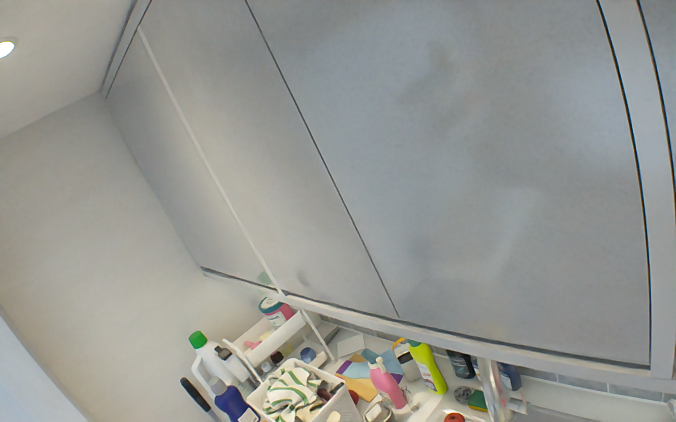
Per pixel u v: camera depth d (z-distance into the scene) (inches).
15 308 41.31
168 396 53.83
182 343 56.14
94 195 49.26
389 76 16.05
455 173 16.41
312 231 27.42
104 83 45.37
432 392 46.27
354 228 23.73
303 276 32.54
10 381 36.78
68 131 47.04
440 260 19.96
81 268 47.57
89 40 31.27
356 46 16.32
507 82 12.67
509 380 39.95
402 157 18.04
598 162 11.77
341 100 18.74
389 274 23.80
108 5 26.82
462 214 17.33
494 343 21.16
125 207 52.05
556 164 12.95
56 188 45.90
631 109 10.13
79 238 47.66
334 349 63.46
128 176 52.48
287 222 29.29
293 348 68.56
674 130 9.42
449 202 17.50
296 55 19.12
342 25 16.18
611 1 8.95
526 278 16.56
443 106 15.05
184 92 30.01
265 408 44.90
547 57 11.23
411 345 43.43
